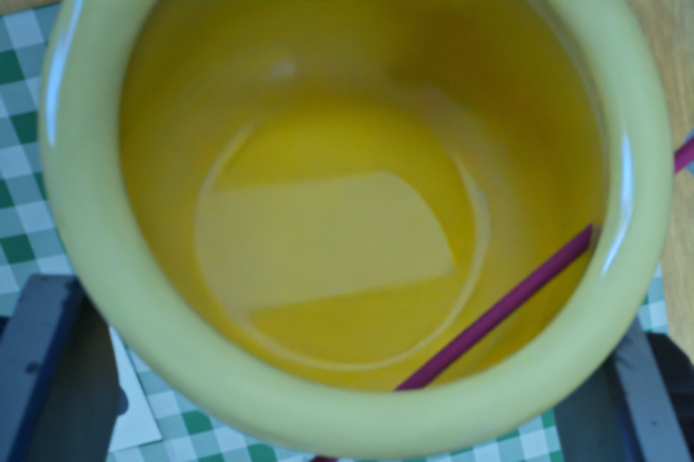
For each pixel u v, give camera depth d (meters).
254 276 0.131
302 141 0.134
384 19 0.130
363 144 0.136
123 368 0.216
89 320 0.108
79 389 0.105
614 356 0.109
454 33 0.129
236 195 0.131
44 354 0.098
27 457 0.088
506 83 0.131
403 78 0.136
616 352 0.109
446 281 0.138
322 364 0.133
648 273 0.100
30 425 0.090
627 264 0.099
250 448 0.227
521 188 0.138
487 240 0.140
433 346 0.137
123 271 0.086
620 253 0.099
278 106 0.133
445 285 0.138
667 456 0.098
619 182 0.101
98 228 0.085
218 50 0.125
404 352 0.136
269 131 0.132
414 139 0.138
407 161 0.137
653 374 0.107
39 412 0.091
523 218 0.139
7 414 0.091
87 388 0.108
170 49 0.116
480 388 0.095
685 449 0.099
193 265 0.129
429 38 0.132
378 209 0.136
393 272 0.136
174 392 0.220
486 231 0.140
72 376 0.102
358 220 0.135
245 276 0.131
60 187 0.085
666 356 0.117
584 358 0.098
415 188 0.138
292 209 0.133
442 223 0.139
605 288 0.099
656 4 0.199
